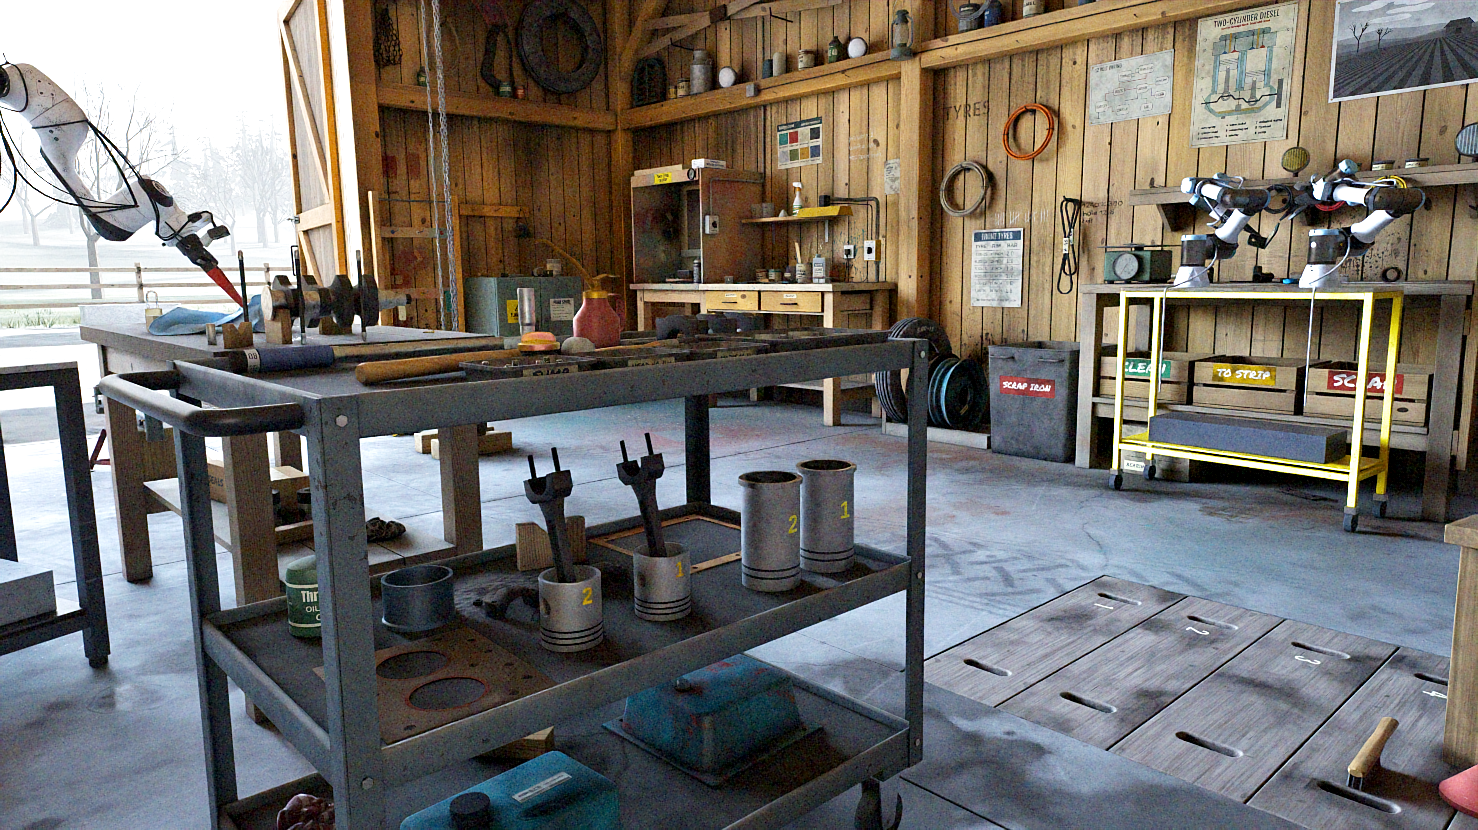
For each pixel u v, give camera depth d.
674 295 6.687
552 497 1.197
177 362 1.218
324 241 7.290
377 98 6.365
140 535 2.978
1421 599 2.670
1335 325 4.196
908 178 5.615
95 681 2.243
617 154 7.716
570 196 7.605
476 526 2.317
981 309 5.505
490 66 6.940
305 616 1.240
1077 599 2.691
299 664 1.164
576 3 7.275
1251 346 4.457
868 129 5.977
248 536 1.966
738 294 6.160
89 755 1.899
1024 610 2.607
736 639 1.226
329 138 6.530
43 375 2.185
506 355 1.204
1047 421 4.568
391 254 6.667
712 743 1.423
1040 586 2.800
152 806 1.711
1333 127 4.123
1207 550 3.137
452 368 1.148
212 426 0.827
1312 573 2.897
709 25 6.706
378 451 5.087
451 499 2.280
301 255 8.107
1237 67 4.370
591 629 1.197
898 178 5.836
